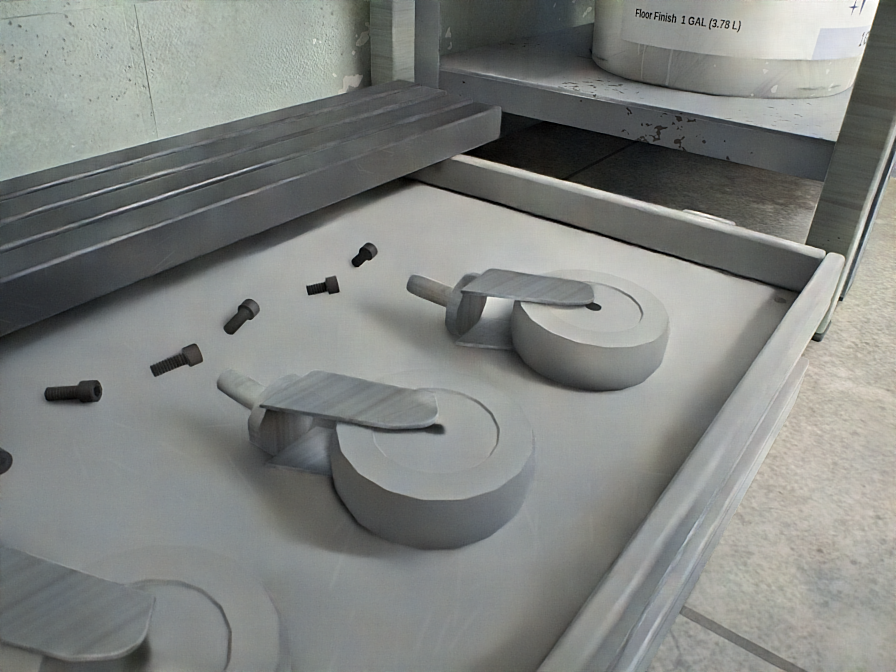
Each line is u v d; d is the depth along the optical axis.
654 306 0.337
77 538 0.238
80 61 0.463
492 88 0.681
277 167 0.406
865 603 0.315
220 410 0.299
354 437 0.247
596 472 0.273
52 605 0.180
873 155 0.437
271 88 0.597
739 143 0.564
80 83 0.468
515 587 0.226
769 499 0.371
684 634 0.300
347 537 0.242
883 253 0.643
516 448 0.248
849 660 0.291
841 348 0.501
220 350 0.338
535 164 0.826
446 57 0.743
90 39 0.464
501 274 0.345
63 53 0.453
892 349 0.501
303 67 0.616
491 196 0.506
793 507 0.366
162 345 0.340
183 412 0.297
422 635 0.211
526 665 0.203
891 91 0.417
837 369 0.477
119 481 0.261
